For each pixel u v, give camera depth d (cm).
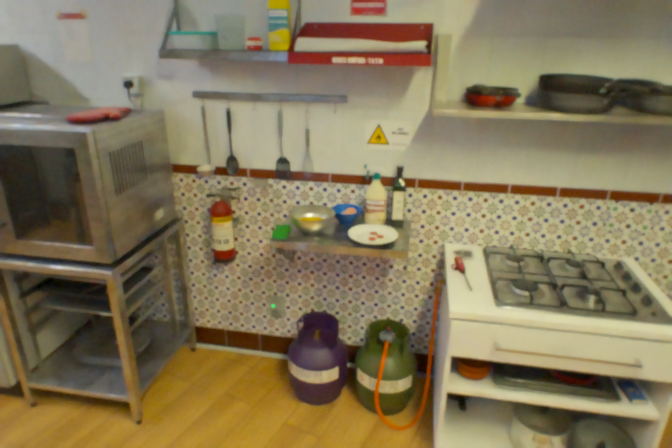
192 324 263.4
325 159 219.8
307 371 221.3
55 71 229.5
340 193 224.2
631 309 167.2
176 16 205.9
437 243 224.1
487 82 194.7
